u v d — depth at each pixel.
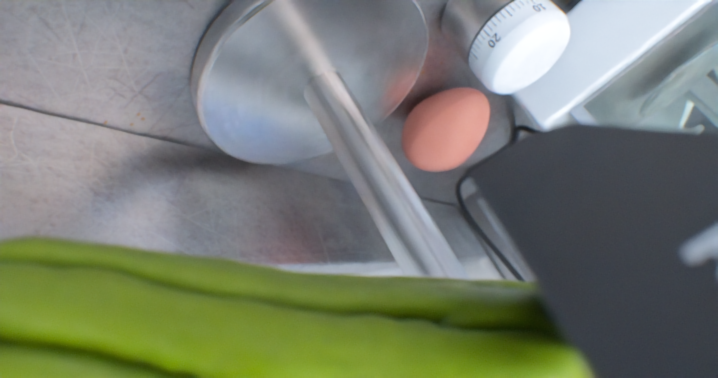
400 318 0.052
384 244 0.360
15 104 0.173
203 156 0.253
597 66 0.282
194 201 0.222
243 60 0.198
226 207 0.239
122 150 0.205
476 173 0.055
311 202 0.314
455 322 0.053
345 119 0.216
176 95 0.215
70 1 0.151
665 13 0.261
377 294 0.052
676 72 0.299
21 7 0.144
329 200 0.338
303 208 0.301
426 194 0.522
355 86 0.255
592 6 0.288
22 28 0.150
